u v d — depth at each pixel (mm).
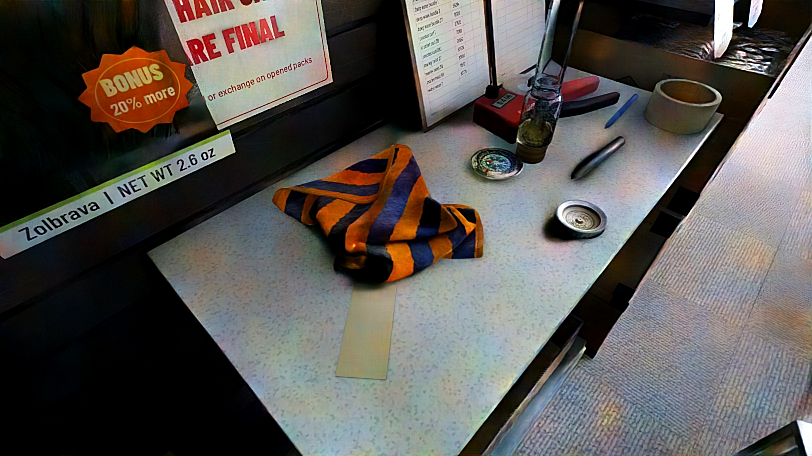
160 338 556
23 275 394
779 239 1625
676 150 604
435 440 324
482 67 696
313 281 440
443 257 458
